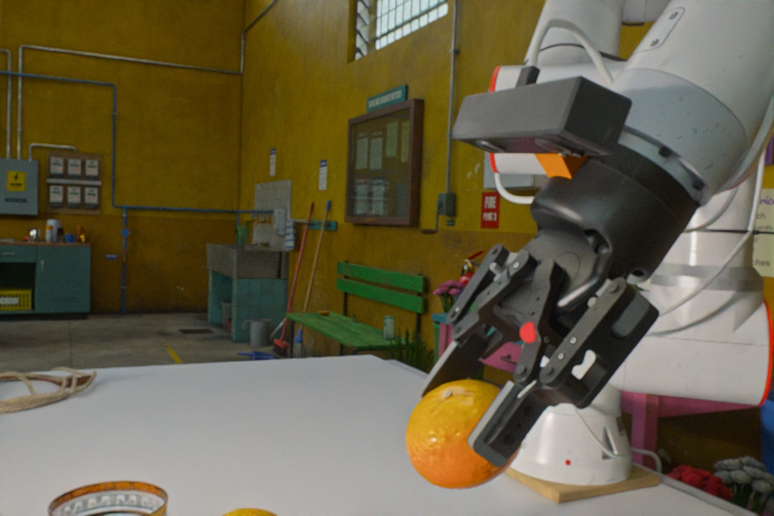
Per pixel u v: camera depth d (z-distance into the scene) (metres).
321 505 0.713
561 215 0.355
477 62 3.574
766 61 0.349
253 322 6.143
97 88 7.596
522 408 0.330
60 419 0.973
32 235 7.039
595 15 0.587
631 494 0.775
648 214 0.345
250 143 7.872
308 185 5.996
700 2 0.361
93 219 7.659
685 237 0.754
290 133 6.493
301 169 6.179
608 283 0.335
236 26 8.174
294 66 6.411
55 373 1.248
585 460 0.765
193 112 8.031
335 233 5.389
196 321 7.515
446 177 3.770
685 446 2.354
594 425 0.776
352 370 1.371
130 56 7.715
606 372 0.318
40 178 7.419
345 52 5.253
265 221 6.830
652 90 0.353
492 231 3.426
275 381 1.252
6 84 7.236
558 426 0.779
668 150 0.345
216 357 5.621
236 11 8.163
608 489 0.770
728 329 0.726
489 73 3.471
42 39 7.348
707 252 0.739
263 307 6.413
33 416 0.982
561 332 0.355
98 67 7.588
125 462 0.814
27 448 0.849
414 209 4.111
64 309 7.156
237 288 6.303
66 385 1.121
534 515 0.708
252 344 6.157
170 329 6.918
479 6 3.564
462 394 0.364
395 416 1.054
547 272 0.355
